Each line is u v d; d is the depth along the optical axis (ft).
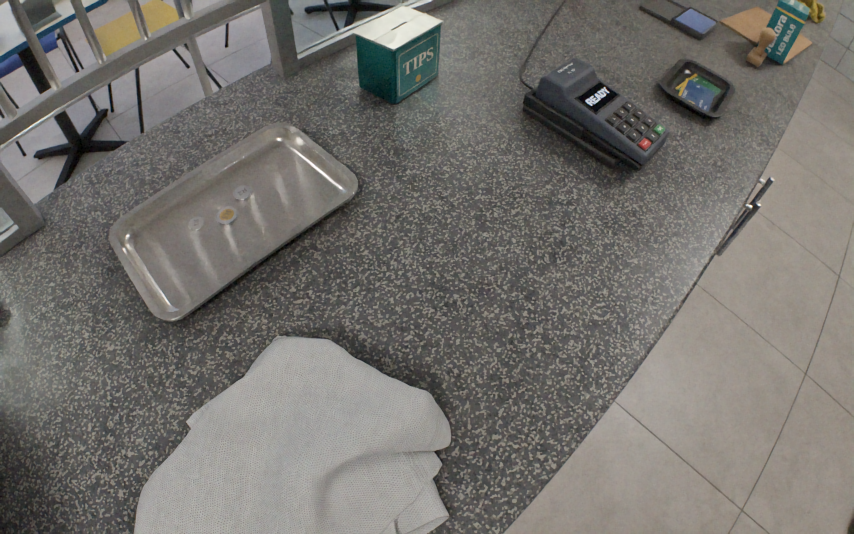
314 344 1.307
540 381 1.381
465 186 1.807
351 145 1.922
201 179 1.764
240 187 1.763
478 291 1.551
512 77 2.227
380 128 1.984
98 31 5.767
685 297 1.553
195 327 1.452
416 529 1.138
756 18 2.920
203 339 1.430
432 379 1.381
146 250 1.604
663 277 1.595
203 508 1.081
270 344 1.353
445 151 1.913
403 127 1.991
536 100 1.953
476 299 1.534
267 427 1.214
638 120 1.845
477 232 1.685
